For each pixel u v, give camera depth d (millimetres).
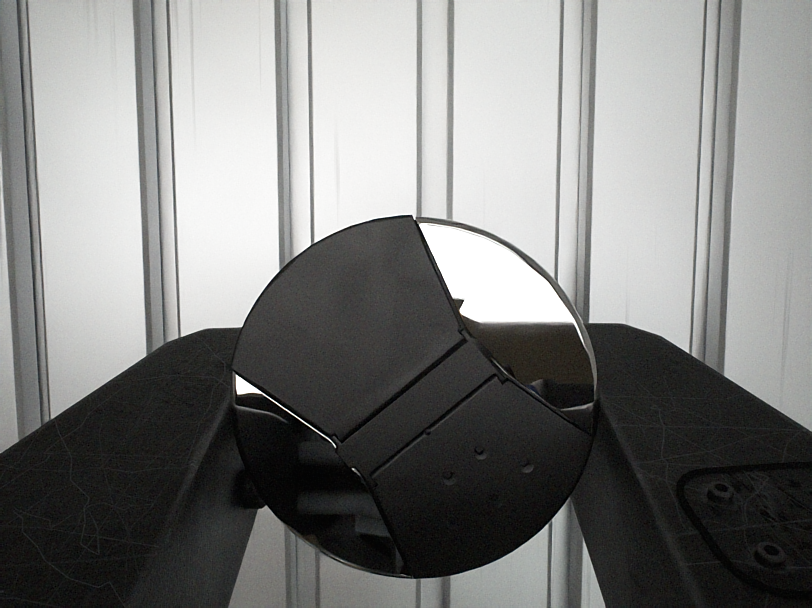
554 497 93
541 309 90
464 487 93
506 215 202
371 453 93
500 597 215
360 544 94
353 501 94
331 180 202
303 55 210
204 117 201
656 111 199
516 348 91
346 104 200
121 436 86
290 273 91
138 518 72
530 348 91
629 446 82
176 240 205
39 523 72
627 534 81
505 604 215
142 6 201
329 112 200
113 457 82
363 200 202
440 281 91
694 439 83
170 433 86
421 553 94
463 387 92
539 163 201
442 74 210
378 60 198
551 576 226
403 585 215
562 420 92
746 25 196
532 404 92
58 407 210
